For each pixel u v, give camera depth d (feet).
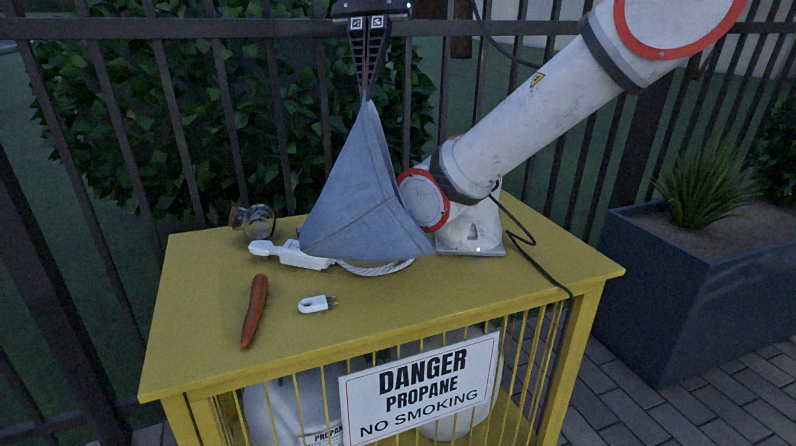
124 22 2.493
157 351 2.017
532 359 2.943
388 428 2.651
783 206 5.064
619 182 4.896
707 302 4.005
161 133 5.831
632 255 4.505
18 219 2.700
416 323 2.226
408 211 2.402
